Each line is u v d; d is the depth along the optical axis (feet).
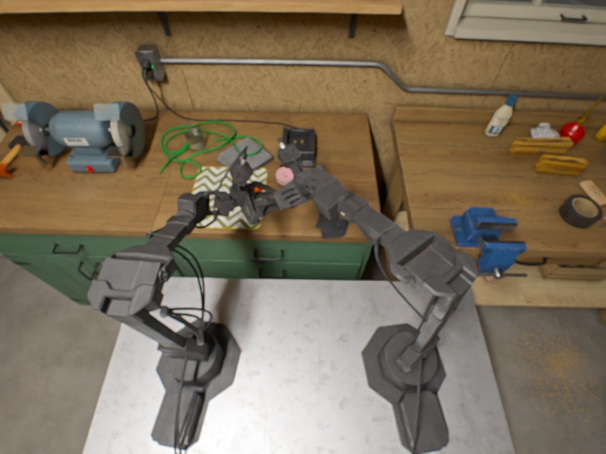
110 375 2.685
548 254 3.497
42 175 3.922
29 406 5.180
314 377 2.691
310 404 2.581
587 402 5.247
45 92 4.415
